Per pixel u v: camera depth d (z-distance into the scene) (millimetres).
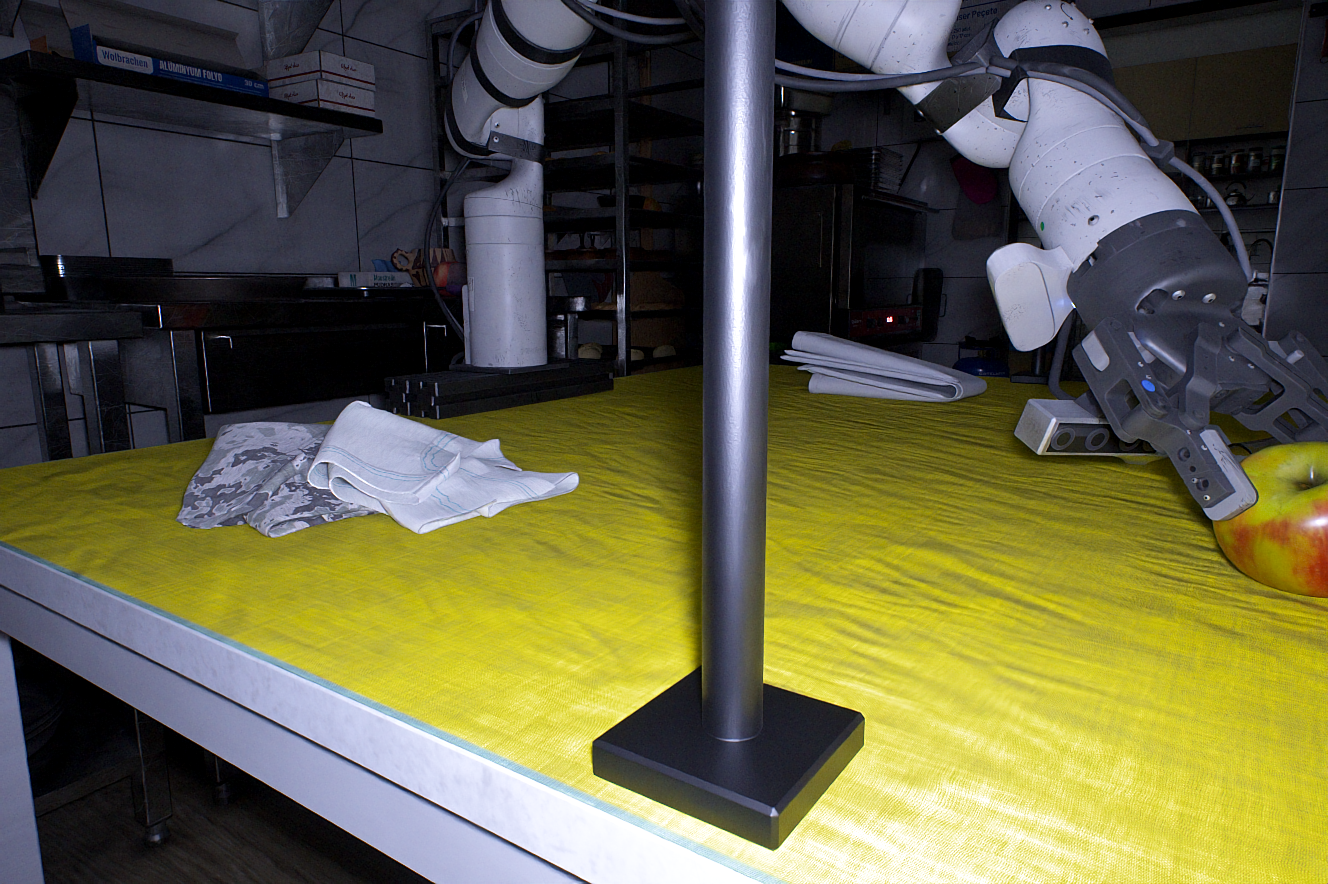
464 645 330
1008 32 531
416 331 1655
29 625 483
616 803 229
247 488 501
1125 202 454
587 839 231
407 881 1265
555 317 2034
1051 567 419
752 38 205
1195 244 431
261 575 411
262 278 1419
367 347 1600
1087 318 468
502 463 615
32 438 1672
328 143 1911
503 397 957
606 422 865
